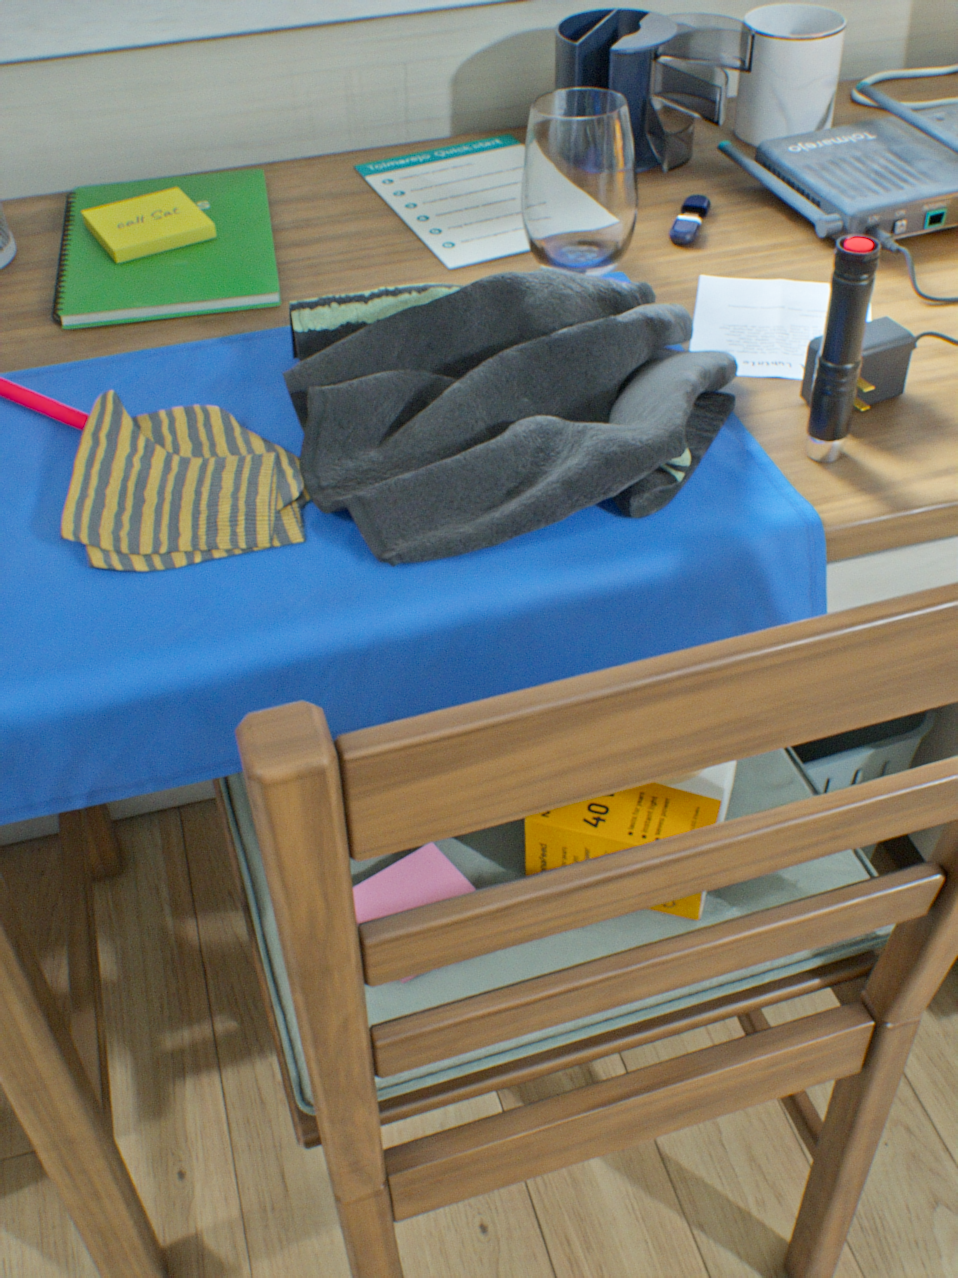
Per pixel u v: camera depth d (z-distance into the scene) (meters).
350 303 0.845
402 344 0.808
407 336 0.807
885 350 0.791
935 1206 1.214
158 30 1.039
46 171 1.098
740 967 0.742
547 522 0.719
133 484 0.762
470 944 0.621
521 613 0.704
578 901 0.623
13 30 1.012
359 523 0.711
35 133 1.077
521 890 0.610
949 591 0.539
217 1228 1.220
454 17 1.108
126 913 1.482
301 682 0.692
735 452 0.786
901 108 1.029
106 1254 1.088
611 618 0.720
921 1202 1.217
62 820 1.346
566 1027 0.835
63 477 0.789
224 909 1.481
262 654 0.677
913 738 1.243
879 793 0.646
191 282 0.940
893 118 1.059
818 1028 0.872
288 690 0.693
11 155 1.083
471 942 0.620
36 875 1.524
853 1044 0.883
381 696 0.713
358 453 0.789
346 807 0.510
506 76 1.151
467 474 0.730
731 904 0.890
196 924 1.469
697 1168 1.248
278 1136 1.283
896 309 0.905
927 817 0.673
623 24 1.086
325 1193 1.240
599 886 0.618
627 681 0.508
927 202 0.957
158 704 0.673
